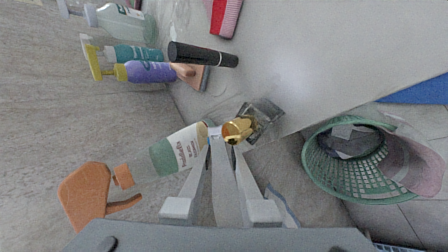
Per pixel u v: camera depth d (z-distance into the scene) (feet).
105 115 0.808
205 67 0.722
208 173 1.078
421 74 0.276
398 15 0.274
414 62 0.278
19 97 0.600
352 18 0.325
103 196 0.442
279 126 0.564
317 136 2.555
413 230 2.003
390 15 0.282
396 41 0.287
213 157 0.415
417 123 1.703
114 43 1.067
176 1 0.776
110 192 0.667
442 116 1.542
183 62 0.416
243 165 0.320
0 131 0.521
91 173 0.421
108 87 0.891
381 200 1.471
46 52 0.746
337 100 0.400
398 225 2.119
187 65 0.794
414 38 0.268
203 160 0.347
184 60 0.407
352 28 0.331
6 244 0.423
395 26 0.281
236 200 0.327
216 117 0.833
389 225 2.206
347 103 0.385
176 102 1.137
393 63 0.300
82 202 0.401
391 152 1.675
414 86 1.616
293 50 0.444
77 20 0.951
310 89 0.444
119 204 0.495
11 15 0.709
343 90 0.383
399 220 2.094
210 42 0.690
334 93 0.400
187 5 0.723
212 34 0.641
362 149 2.037
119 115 0.860
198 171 0.293
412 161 1.303
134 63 0.772
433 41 0.253
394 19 0.279
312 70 0.423
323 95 0.422
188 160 0.686
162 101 1.114
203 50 0.442
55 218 0.518
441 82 1.463
